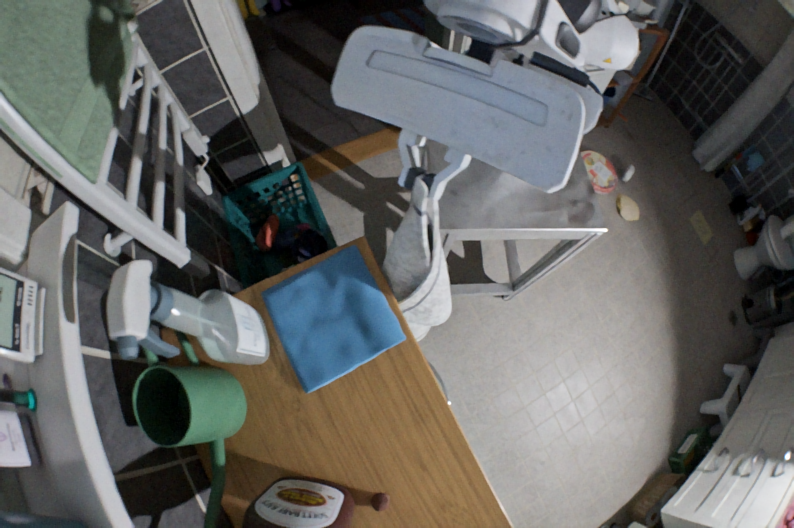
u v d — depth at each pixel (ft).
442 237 2.013
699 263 4.092
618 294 3.924
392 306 1.424
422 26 6.265
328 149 4.801
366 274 1.457
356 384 1.299
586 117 0.564
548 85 0.545
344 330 1.371
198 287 2.084
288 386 1.290
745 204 4.152
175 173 1.685
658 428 3.137
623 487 2.862
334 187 4.539
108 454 0.639
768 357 2.258
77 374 0.486
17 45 0.268
